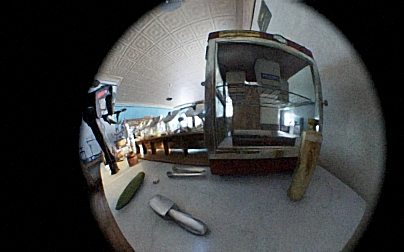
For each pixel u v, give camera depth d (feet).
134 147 1.349
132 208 0.214
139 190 0.412
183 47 3.586
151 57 2.561
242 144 0.916
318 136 0.288
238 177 0.823
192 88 14.796
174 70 6.793
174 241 0.191
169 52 3.385
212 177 0.823
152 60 3.022
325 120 0.677
